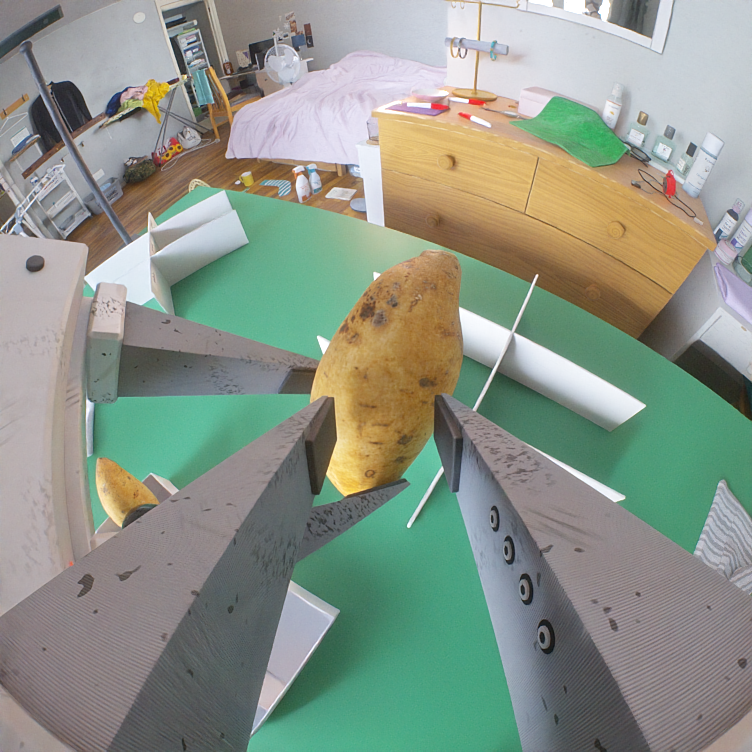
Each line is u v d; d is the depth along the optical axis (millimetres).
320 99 1654
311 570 281
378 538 295
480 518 54
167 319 97
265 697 178
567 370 301
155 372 94
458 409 83
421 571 277
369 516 305
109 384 84
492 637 237
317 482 73
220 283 476
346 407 108
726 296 427
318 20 1876
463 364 381
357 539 295
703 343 811
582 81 524
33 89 964
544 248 667
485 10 477
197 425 360
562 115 511
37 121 1213
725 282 435
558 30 430
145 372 91
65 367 57
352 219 531
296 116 1637
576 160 460
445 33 1627
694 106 358
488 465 51
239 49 2448
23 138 1231
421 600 263
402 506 309
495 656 227
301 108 1618
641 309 599
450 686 215
